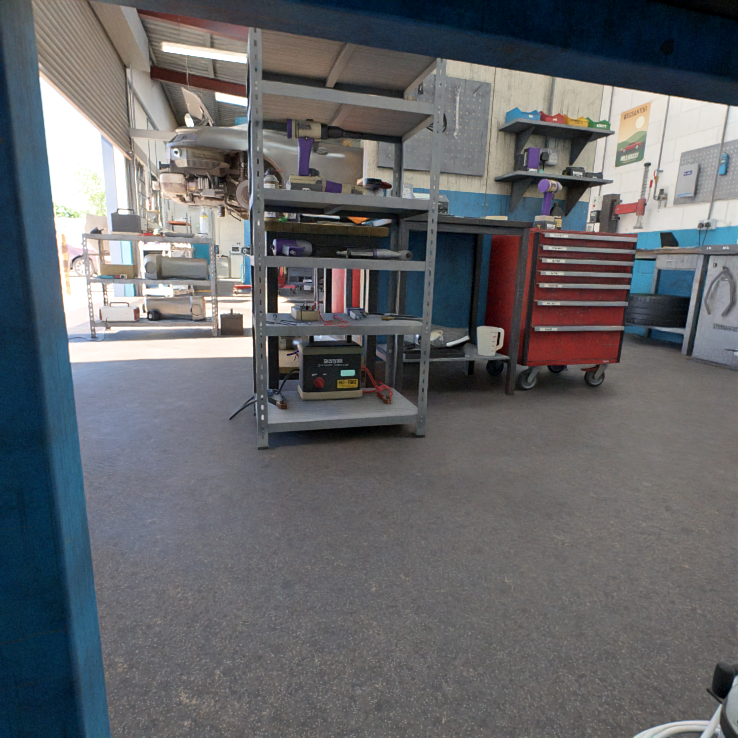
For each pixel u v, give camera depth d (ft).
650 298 14.401
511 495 4.776
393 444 6.027
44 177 0.849
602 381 9.322
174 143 16.794
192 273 13.951
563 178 8.920
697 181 14.898
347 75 6.126
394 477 5.093
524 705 2.483
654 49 1.032
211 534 3.929
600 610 3.197
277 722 2.348
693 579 3.555
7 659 0.898
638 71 1.063
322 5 0.839
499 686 2.591
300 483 4.884
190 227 42.872
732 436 6.748
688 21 1.040
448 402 7.968
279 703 2.449
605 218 17.942
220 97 40.481
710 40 1.065
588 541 4.009
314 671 2.647
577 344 8.840
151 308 13.839
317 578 3.426
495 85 8.969
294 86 4.977
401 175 6.866
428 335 6.006
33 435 0.827
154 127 34.500
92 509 4.254
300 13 0.862
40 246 0.822
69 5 16.235
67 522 0.910
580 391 8.983
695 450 6.163
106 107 20.615
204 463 5.285
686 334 13.335
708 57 1.073
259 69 4.847
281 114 5.903
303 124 5.370
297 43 5.273
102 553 3.632
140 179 29.793
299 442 5.990
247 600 3.182
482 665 2.724
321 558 3.659
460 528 4.143
